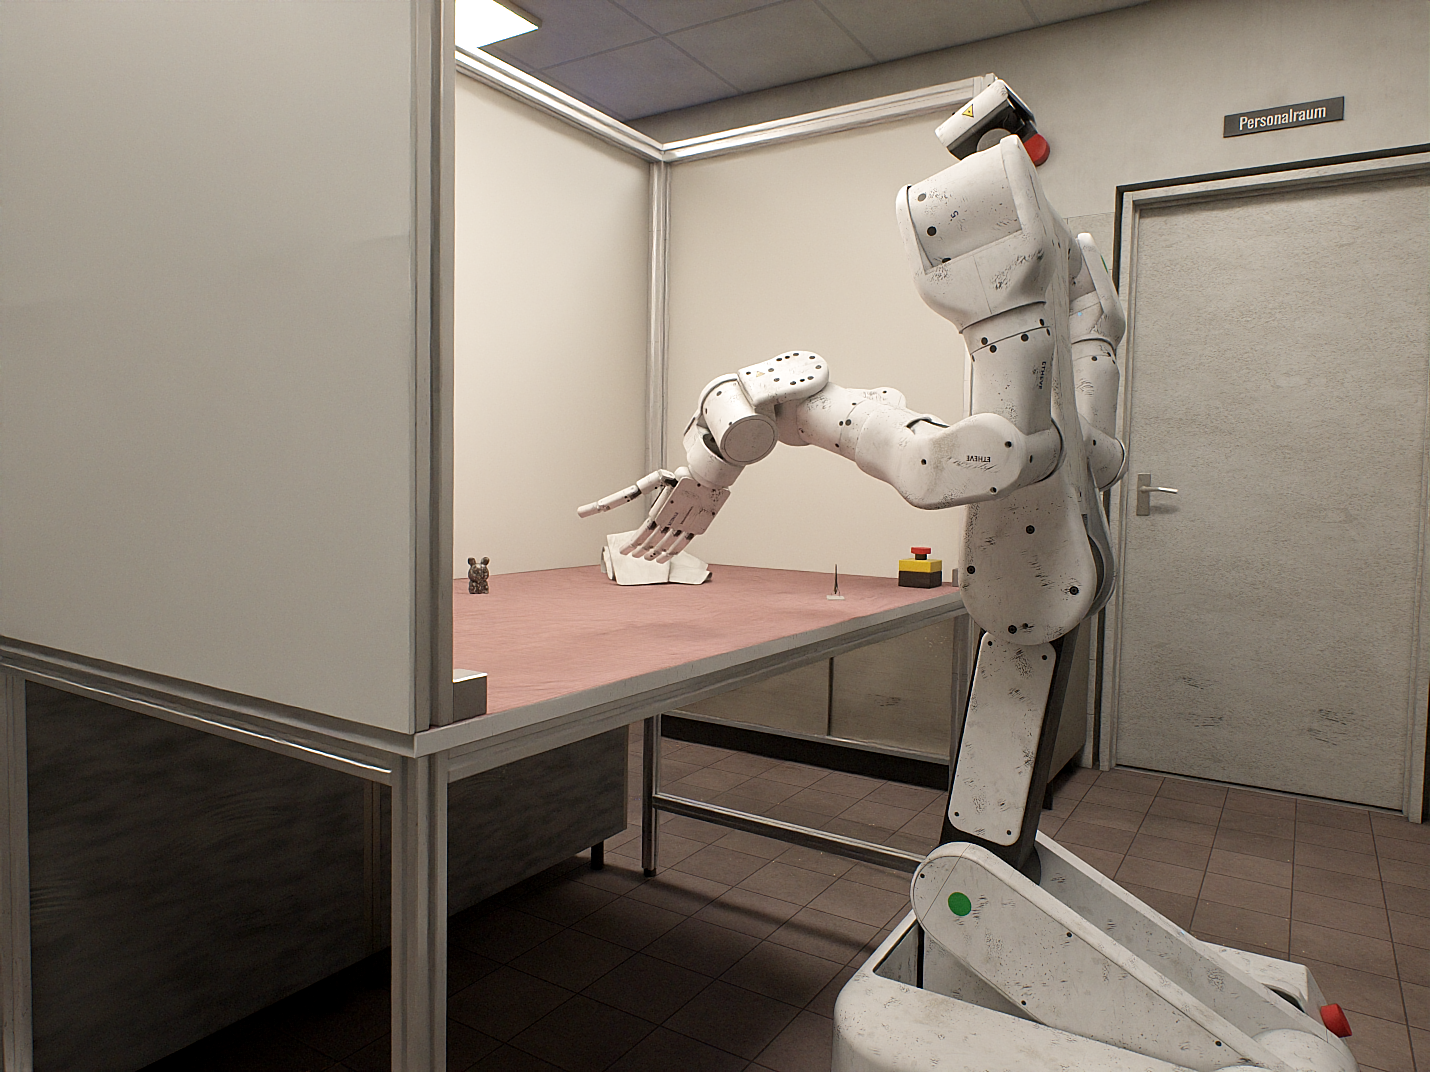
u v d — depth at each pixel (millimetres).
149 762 1453
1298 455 3166
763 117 4075
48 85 1045
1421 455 2992
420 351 747
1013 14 3372
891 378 2079
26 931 1254
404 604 752
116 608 1004
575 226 2147
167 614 948
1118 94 3332
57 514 1069
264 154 832
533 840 2197
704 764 3419
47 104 1048
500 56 3791
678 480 1222
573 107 2078
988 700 1204
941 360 2017
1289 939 2172
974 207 979
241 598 876
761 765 3421
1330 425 3116
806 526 2205
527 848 2181
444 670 782
